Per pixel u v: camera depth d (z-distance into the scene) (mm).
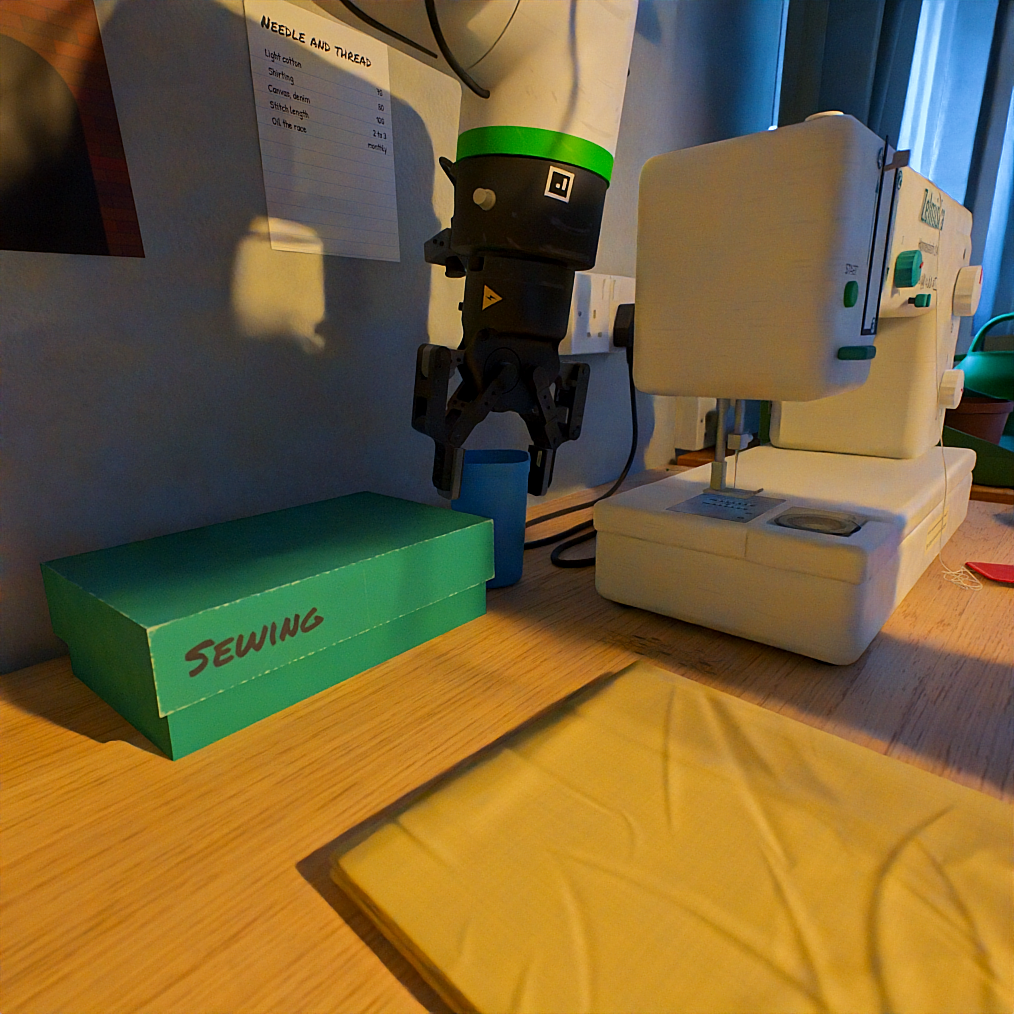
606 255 803
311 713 344
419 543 397
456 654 404
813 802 259
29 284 382
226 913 227
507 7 352
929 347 548
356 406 560
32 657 410
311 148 496
